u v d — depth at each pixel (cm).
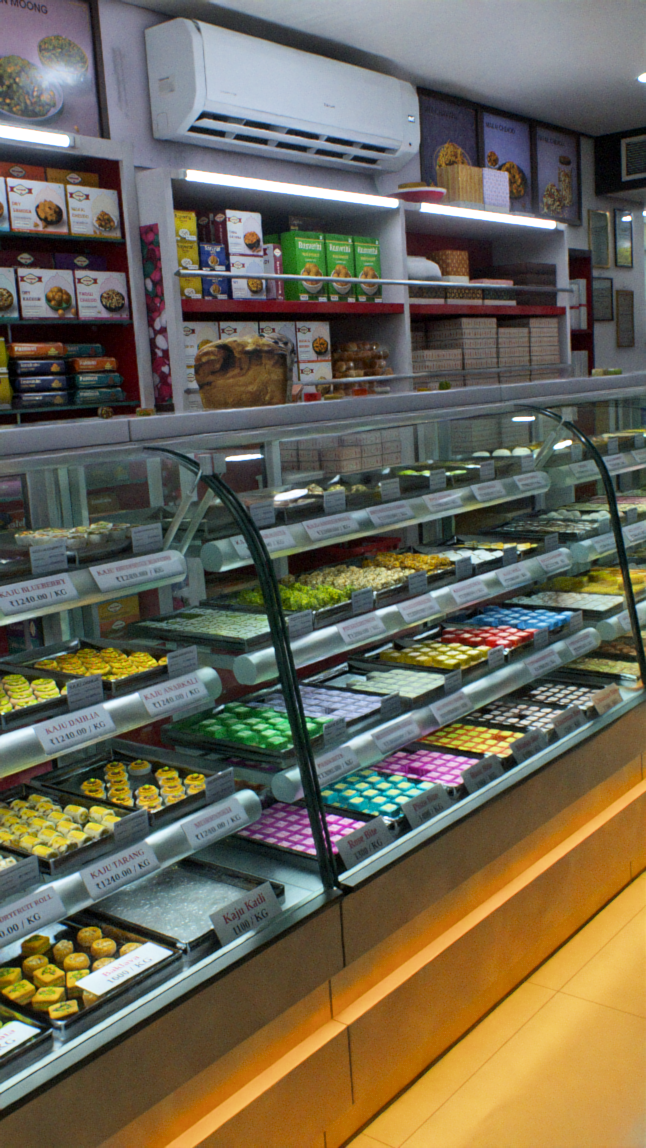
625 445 320.8
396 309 450.3
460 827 208.0
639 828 273.7
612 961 252.0
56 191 336.8
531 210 612.1
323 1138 191.8
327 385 424.9
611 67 513.0
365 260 439.1
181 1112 159.4
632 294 719.5
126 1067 146.0
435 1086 212.0
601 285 685.0
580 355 626.0
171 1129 158.0
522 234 562.8
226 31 393.3
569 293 613.8
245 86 400.0
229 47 392.8
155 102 394.3
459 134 552.5
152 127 397.6
